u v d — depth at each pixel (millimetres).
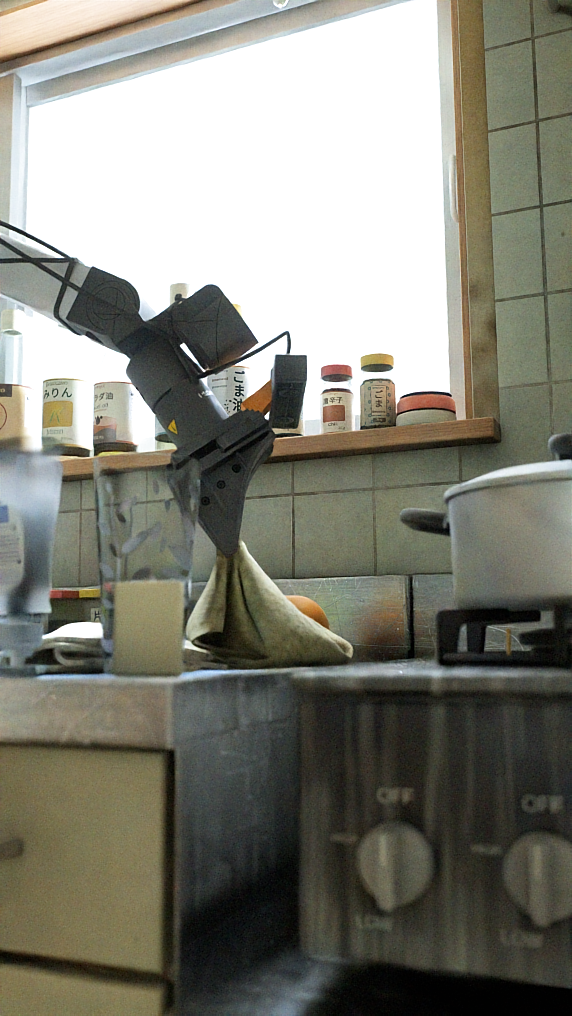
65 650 725
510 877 488
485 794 510
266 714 647
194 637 788
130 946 541
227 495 866
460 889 509
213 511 861
